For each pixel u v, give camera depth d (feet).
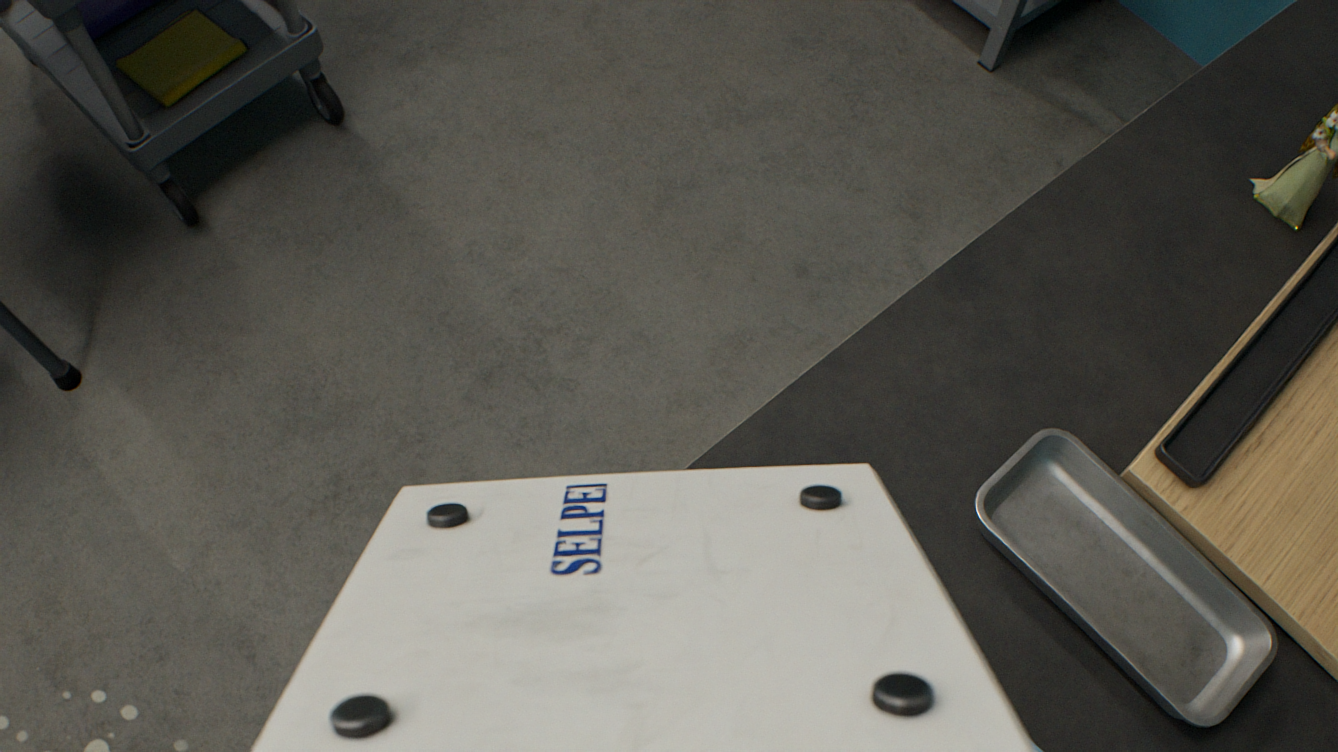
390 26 5.971
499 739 0.299
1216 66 2.361
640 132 5.766
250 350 5.449
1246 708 1.988
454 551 0.418
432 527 0.442
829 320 5.485
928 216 5.645
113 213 5.670
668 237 5.599
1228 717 1.984
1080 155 5.767
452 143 5.751
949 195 5.681
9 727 4.999
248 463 5.301
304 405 5.373
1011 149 5.766
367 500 5.253
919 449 2.104
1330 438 2.043
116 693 5.036
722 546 0.406
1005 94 5.864
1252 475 2.021
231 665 5.066
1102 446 2.109
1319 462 2.030
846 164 5.722
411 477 5.280
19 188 5.730
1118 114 5.849
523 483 0.482
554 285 5.529
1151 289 2.198
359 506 5.246
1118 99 5.878
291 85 5.868
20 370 5.442
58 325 5.503
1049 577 1.940
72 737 4.988
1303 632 1.963
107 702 5.026
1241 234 2.239
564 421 5.347
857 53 5.921
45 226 5.660
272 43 5.273
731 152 5.735
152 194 5.695
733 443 2.104
